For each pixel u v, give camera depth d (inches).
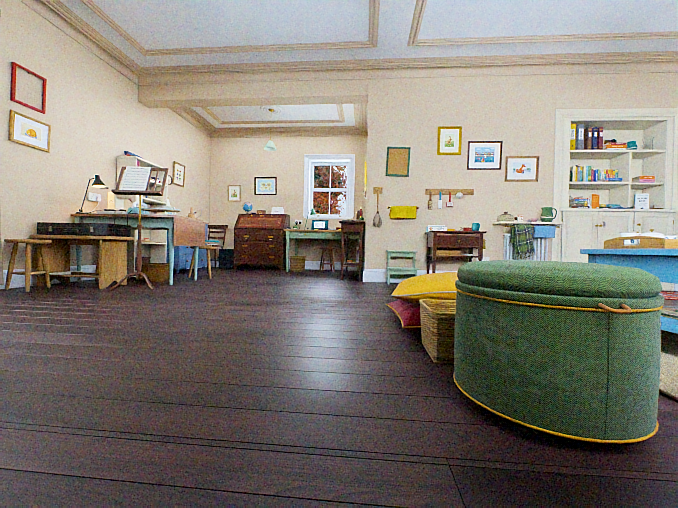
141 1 111.16
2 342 48.37
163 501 19.04
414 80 150.35
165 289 110.94
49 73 117.15
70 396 31.93
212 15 117.47
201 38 130.69
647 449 25.07
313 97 155.83
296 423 27.95
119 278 117.18
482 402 28.79
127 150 156.78
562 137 143.70
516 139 146.43
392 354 47.03
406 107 150.79
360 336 56.42
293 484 20.69
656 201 144.78
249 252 218.68
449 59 141.04
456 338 33.76
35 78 112.21
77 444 24.24
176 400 31.60
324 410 30.31
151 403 30.87
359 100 157.97
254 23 121.33
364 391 34.56
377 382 36.98
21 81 107.65
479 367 29.11
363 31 124.61
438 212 149.87
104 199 143.62
